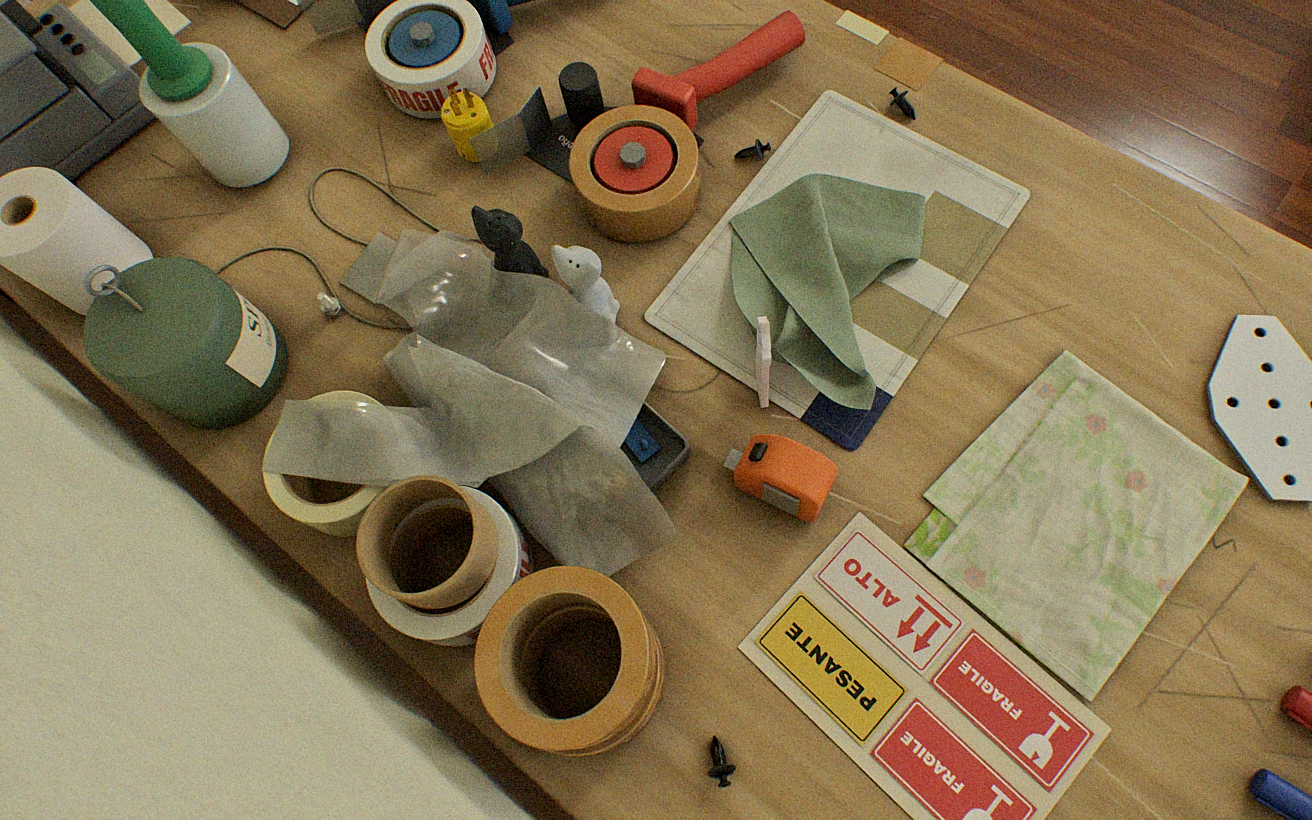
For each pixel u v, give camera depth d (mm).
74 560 409
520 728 518
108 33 812
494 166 794
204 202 801
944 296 709
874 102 790
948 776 576
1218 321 686
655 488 658
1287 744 571
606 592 545
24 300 774
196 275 645
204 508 705
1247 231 714
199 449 707
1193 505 628
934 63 801
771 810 578
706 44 830
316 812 360
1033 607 610
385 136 816
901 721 591
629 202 706
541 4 864
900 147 767
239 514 787
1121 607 604
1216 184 1598
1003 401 674
